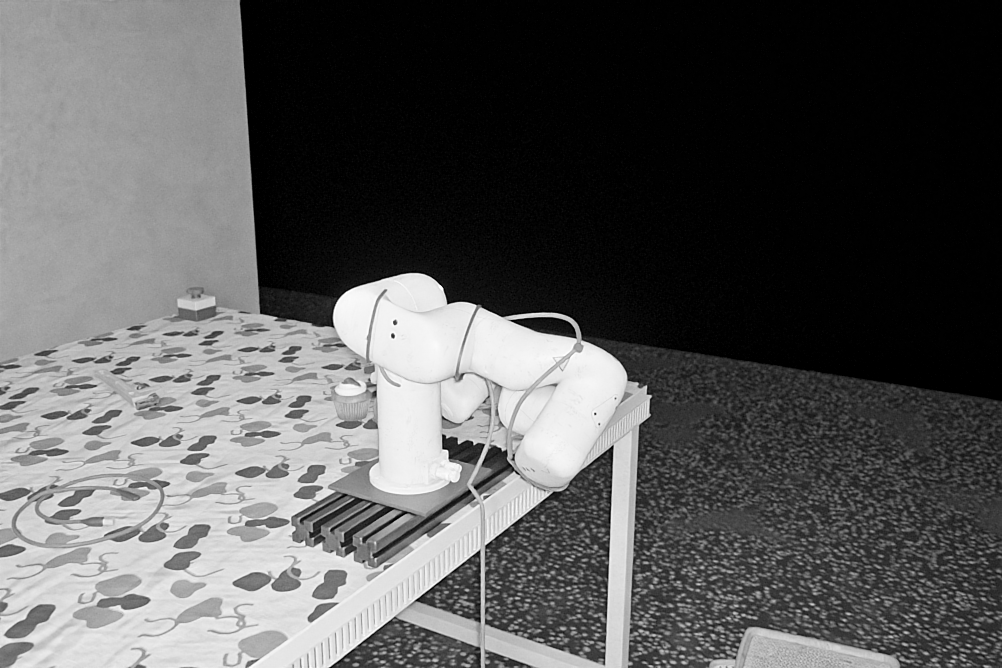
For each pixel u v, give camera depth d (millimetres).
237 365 2177
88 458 1673
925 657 2690
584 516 3504
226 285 2919
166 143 2651
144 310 2665
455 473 1427
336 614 1216
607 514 3520
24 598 1242
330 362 2202
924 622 2857
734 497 3661
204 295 2580
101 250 2517
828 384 4932
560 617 2873
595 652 2700
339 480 1481
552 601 2957
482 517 1421
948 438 4239
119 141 2519
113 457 1678
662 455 4044
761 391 4823
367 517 1378
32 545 1376
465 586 3038
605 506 3583
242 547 1374
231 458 1676
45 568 1315
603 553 3244
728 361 5296
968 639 2775
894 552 3260
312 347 2314
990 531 3408
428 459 1447
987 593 3013
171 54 2624
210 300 2553
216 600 1240
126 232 2578
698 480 3807
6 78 2229
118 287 2580
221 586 1273
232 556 1349
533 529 3406
